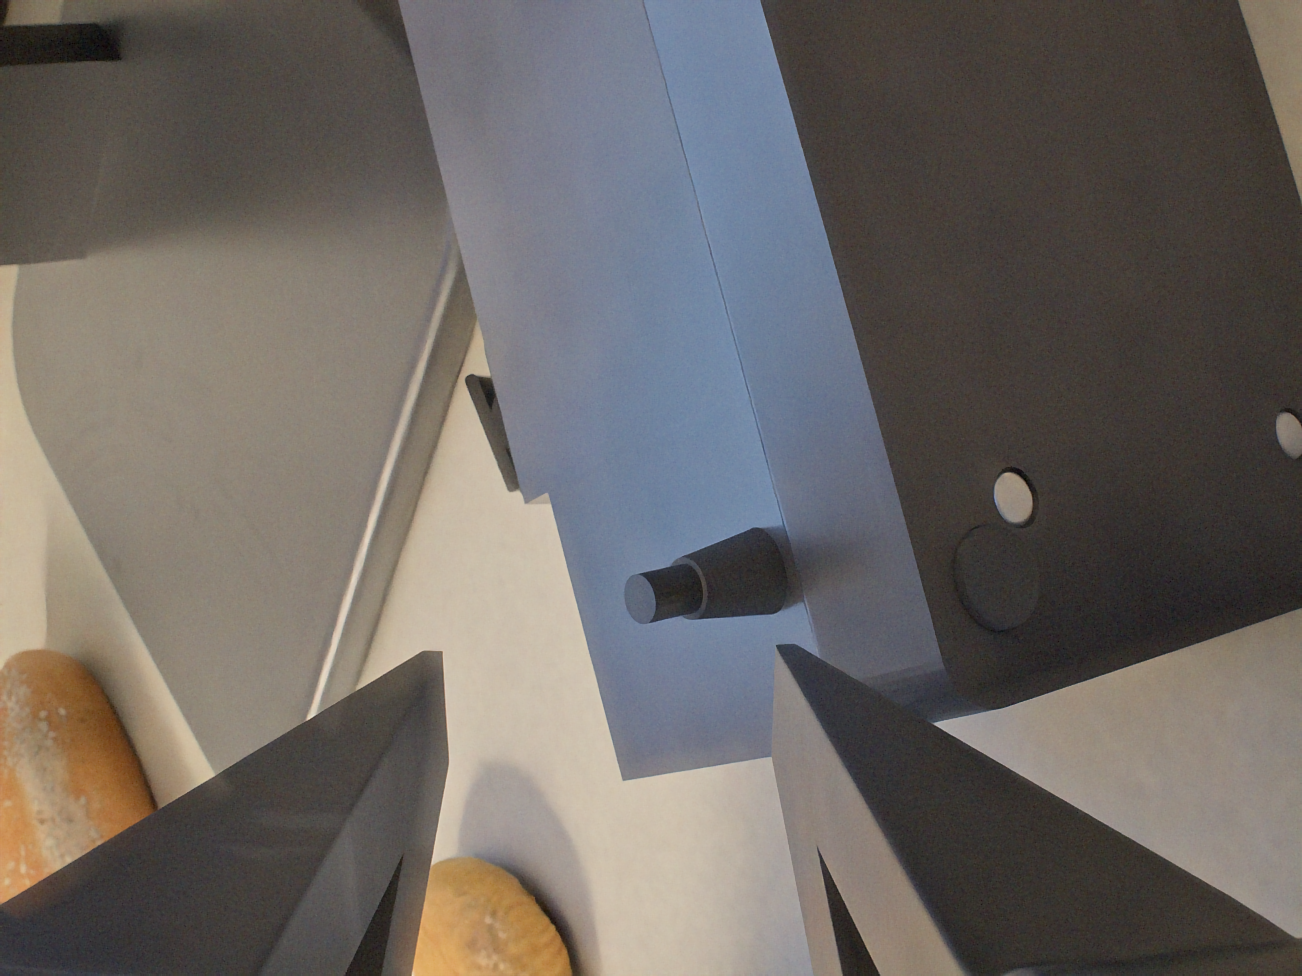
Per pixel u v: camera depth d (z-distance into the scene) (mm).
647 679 239
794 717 148
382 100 382
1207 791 264
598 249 230
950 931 107
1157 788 271
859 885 128
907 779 128
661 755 240
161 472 493
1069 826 120
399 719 140
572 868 392
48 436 554
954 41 208
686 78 203
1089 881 113
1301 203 238
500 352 259
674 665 232
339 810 124
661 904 369
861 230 193
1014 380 201
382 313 394
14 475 618
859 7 200
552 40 230
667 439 223
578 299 237
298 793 127
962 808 124
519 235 248
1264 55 239
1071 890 112
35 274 545
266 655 460
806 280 193
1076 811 122
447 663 418
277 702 459
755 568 205
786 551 205
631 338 227
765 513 208
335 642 434
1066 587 198
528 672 394
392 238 387
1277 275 232
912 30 204
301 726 138
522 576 390
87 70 474
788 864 338
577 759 385
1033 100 213
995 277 203
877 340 191
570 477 248
